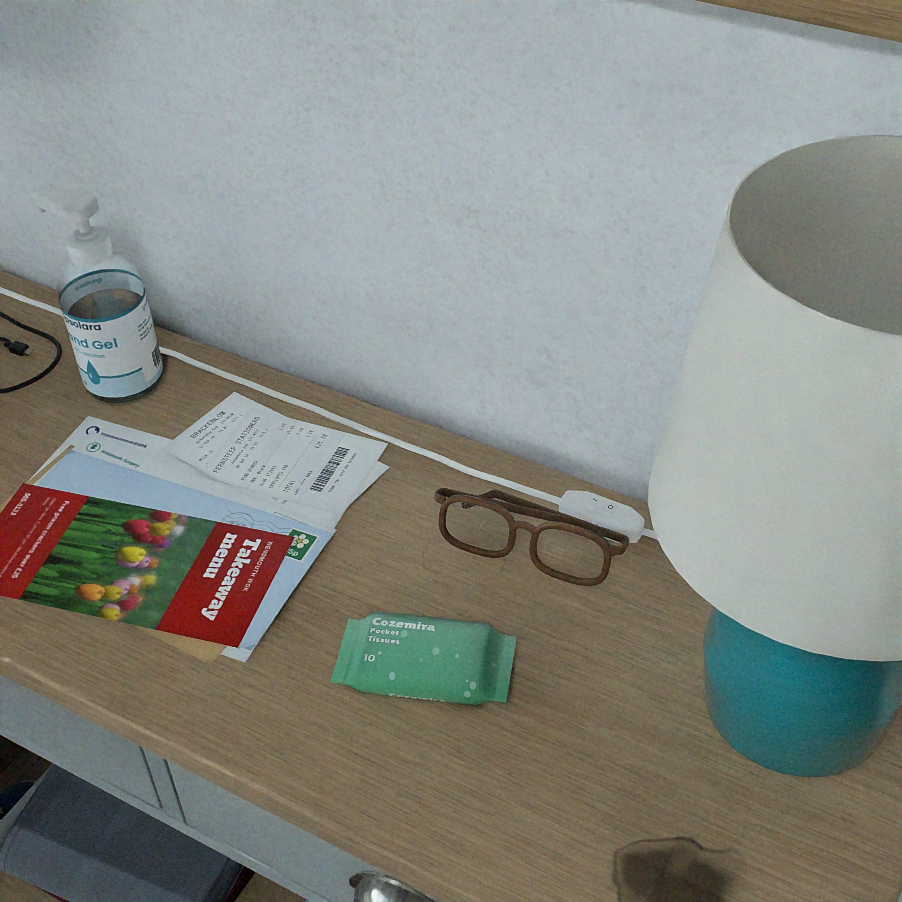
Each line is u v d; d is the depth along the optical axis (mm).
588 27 733
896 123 679
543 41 754
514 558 885
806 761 738
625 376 884
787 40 680
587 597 859
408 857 726
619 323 857
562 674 814
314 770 769
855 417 534
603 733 782
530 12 746
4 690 920
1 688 920
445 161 846
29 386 1031
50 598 864
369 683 793
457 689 785
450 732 785
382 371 1007
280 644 837
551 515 878
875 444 537
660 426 897
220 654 833
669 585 864
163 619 849
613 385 895
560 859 723
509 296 892
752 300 545
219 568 880
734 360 566
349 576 878
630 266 824
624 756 770
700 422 602
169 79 925
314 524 909
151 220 1033
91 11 922
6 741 1745
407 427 984
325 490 935
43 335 1073
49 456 971
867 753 750
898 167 629
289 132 899
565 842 730
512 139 808
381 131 857
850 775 756
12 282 1133
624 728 784
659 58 723
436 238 892
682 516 634
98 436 981
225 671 823
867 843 725
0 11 969
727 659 730
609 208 804
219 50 884
